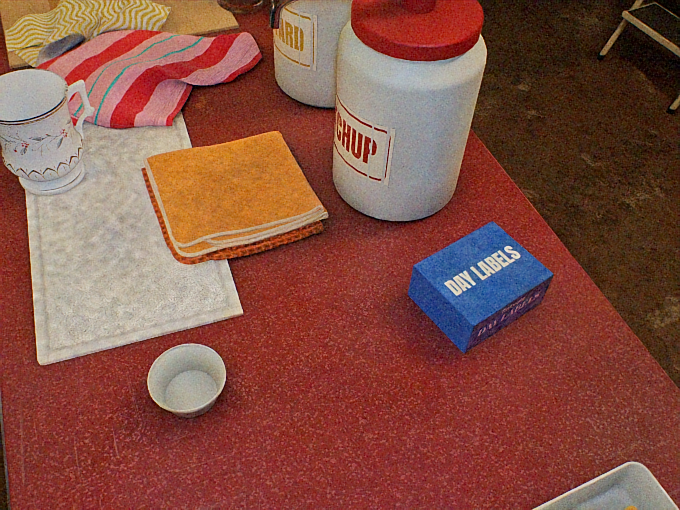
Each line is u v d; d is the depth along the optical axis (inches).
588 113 91.71
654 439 21.68
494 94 93.61
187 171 27.50
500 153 85.59
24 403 21.58
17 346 22.93
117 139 29.72
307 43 29.30
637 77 97.70
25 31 33.91
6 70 32.90
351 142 25.16
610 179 83.29
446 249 24.20
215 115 31.33
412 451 21.08
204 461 20.59
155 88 31.85
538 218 27.88
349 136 25.05
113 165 28.64
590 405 22.38
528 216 27.93
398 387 22.51
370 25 21.96
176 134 30.10
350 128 24.74
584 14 108.49
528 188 81.63
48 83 26.19
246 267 25.56
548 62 99.24
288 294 24.82
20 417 21.27
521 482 20.58
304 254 26.10
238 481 20.23
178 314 23.85
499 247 24.37
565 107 92.37
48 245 25.64
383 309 24.56
